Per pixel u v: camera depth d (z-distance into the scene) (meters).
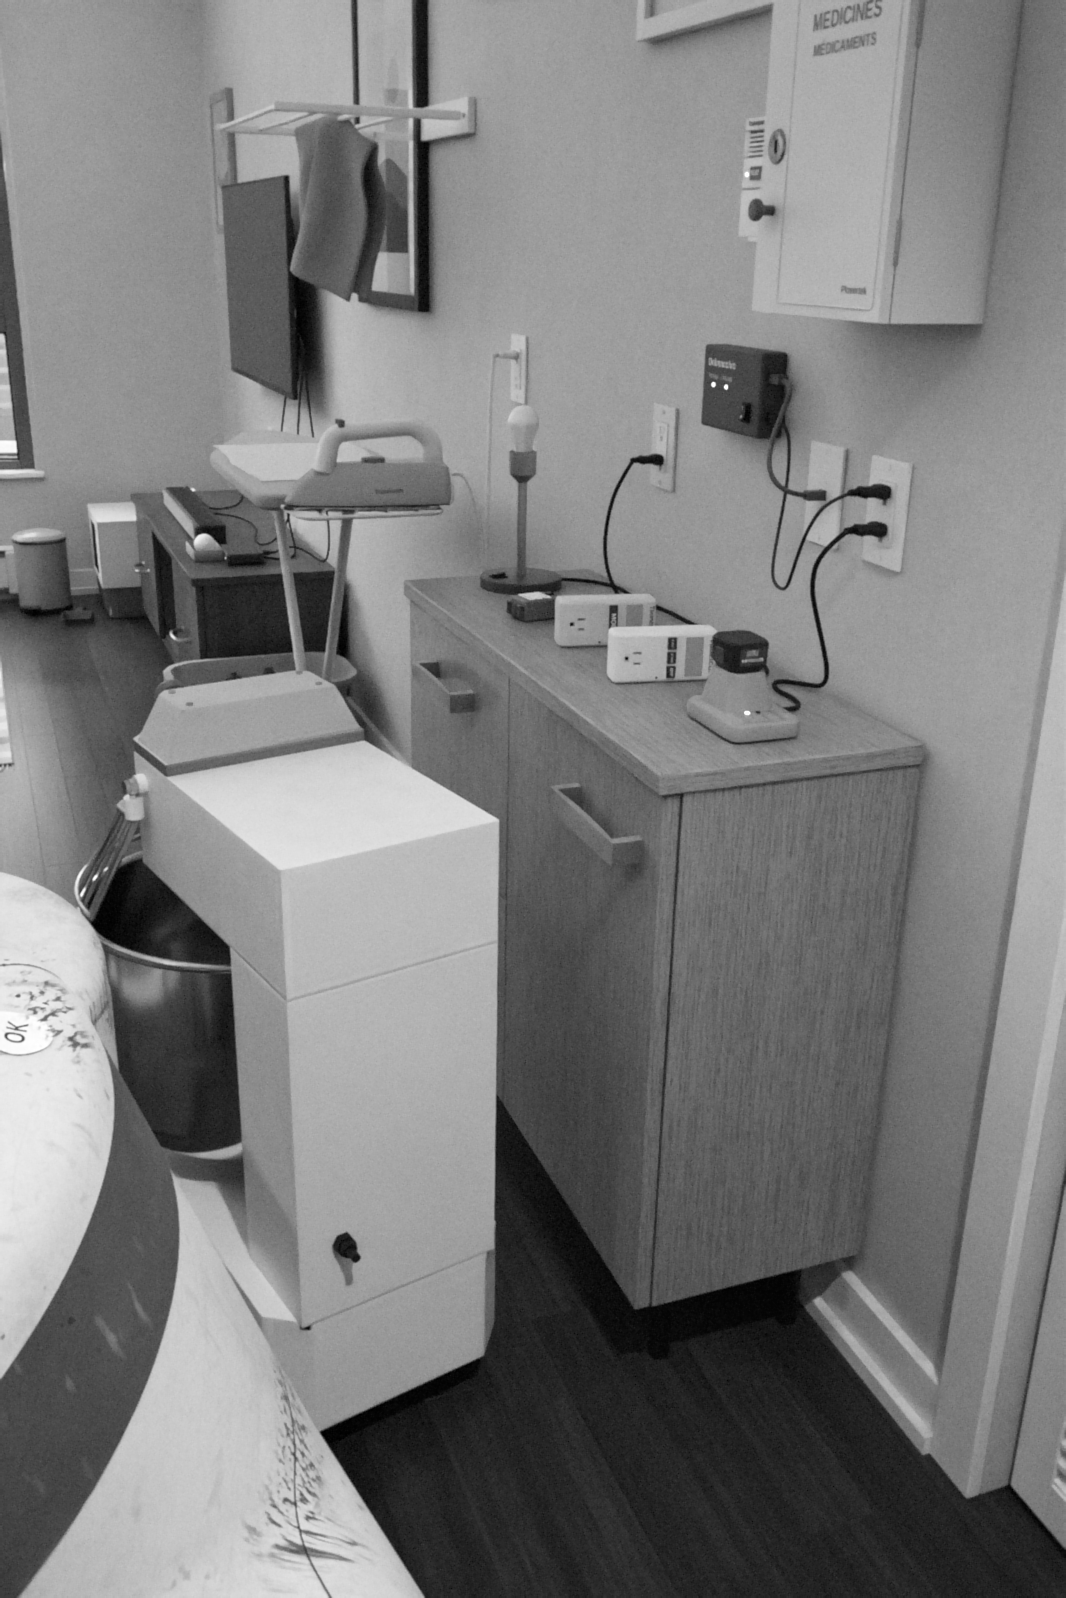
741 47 1.720
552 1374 1.745
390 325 3.239
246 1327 0.263
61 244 5.093
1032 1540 1.533
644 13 1.895
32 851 3.198
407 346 3.134
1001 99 1.296
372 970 1.420
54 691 4.325
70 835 3.287
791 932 1.540
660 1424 1.674
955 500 1.437
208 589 3.754
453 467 2.927
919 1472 1.616
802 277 1.438
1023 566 1.354
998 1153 1.459
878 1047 1.644
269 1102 1.468
